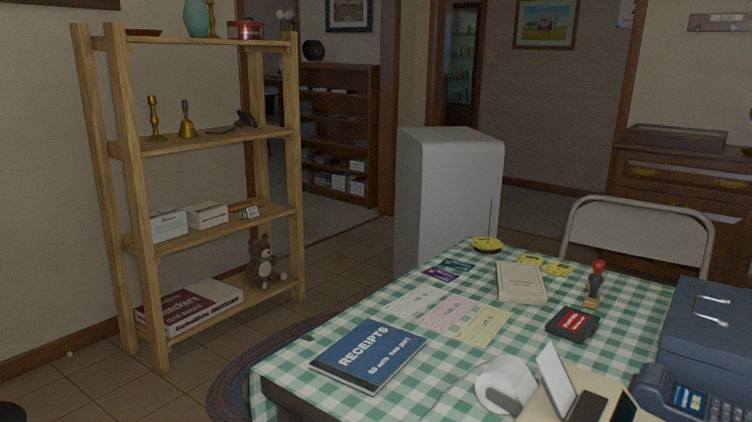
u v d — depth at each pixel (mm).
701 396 763
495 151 2172
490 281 1233
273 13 9808
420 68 3749
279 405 900
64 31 1858
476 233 2280
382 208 3935
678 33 2740
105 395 1860
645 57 2860
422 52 3707
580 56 4240
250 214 2235
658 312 1101
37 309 1975
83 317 2129
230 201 2634
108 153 1853
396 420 764
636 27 2841
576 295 1170
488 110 4851
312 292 2675
